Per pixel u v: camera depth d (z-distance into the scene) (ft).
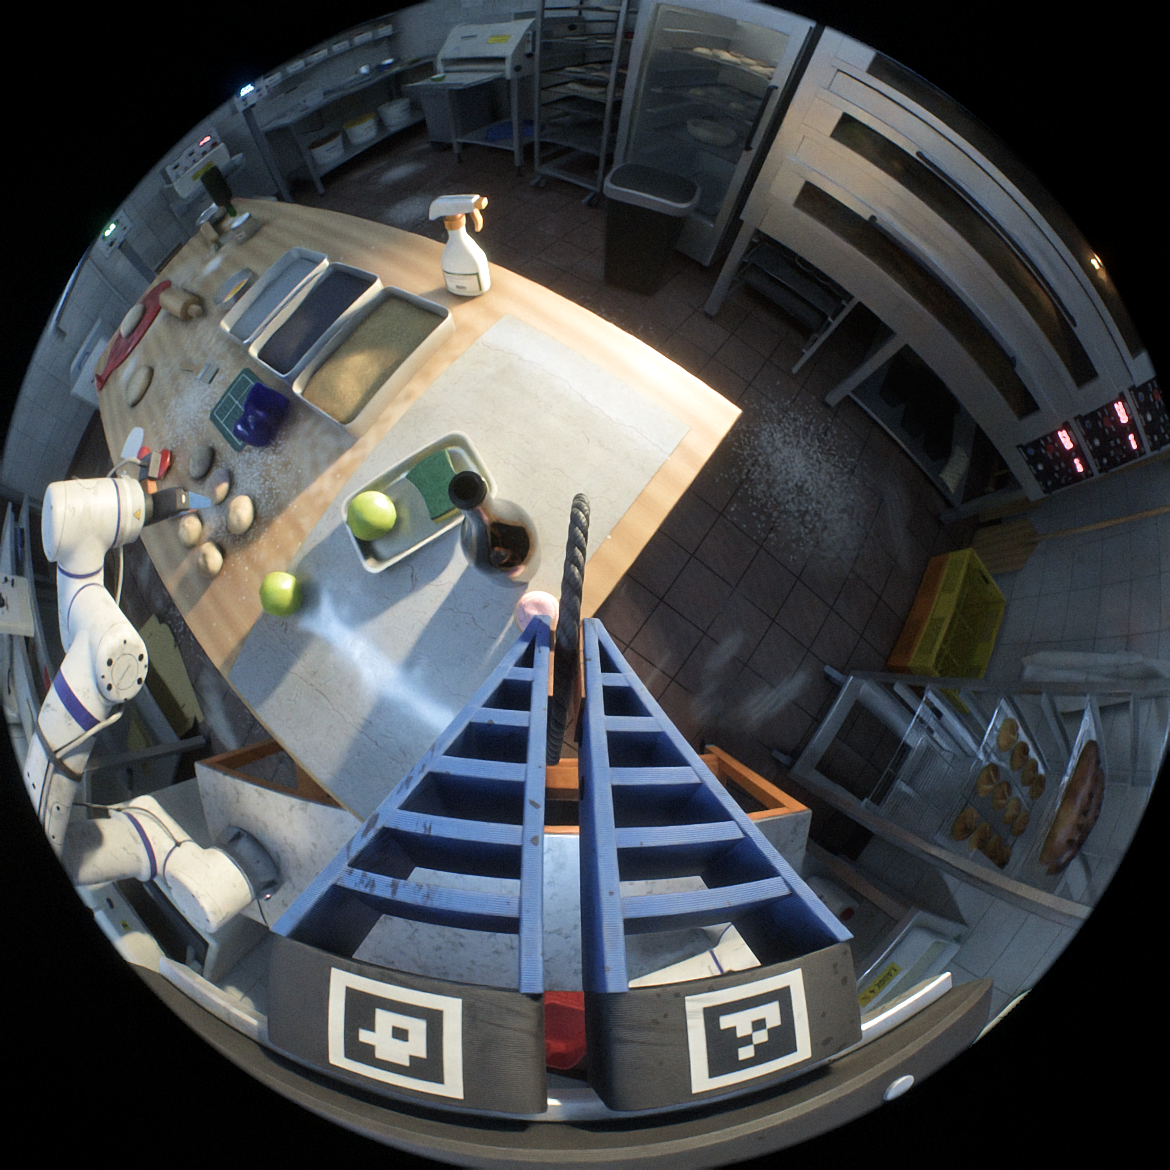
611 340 2.153
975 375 2.949
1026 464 3.161
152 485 1.273
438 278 2.149
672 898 0.164
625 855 0.198
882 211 2.264
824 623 5.110
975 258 1.823
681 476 2.078
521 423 2.051
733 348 5.522
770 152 2.423
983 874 1.351
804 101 1.533
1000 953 1.177
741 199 3.944
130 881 1.377
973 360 2.845
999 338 2.310
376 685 1.850
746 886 0.169
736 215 4.333
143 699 3.560
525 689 0.290
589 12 1.818
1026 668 3.263
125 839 0.985
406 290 2.126
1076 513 3.263
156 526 1.822
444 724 1.854
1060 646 2.969
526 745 0.264
